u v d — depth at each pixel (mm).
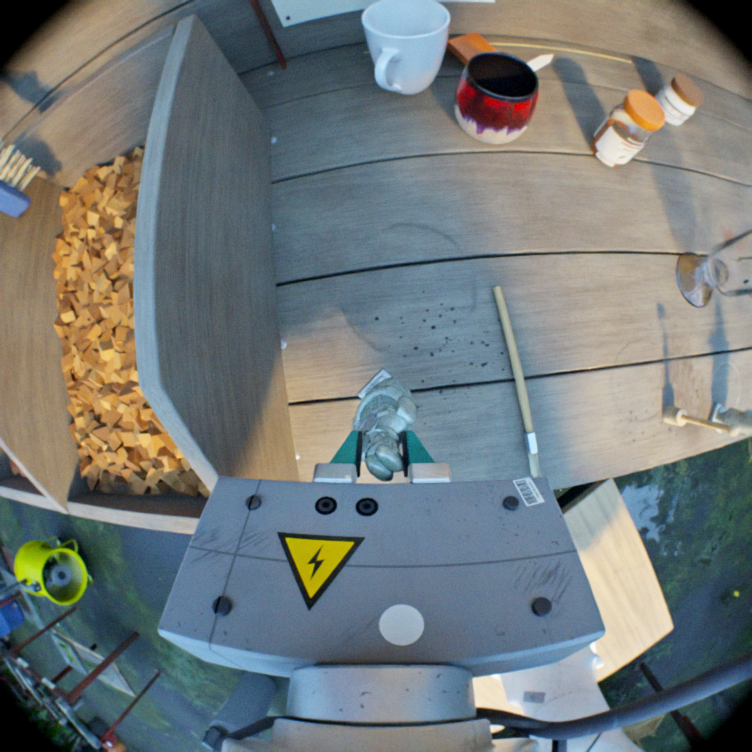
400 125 319
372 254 330
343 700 56
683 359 299
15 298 233
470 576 90
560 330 315
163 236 160
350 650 72
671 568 1102
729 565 1053
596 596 386
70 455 304
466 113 261
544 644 69
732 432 197
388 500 117
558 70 291
